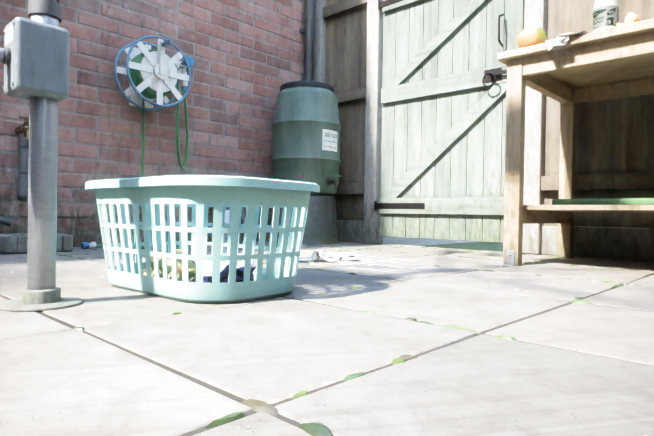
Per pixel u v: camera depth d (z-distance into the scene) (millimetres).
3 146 2311
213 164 3137
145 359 648
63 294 1121
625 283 1480
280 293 1136
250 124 3340
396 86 3219
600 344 759
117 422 449
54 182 993
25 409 474
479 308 1045
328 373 598
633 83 2237
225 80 3192
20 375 570
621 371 626
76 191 2548
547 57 1896
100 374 579
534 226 2605
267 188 1063
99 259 1945
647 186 2272
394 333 805
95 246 2408
